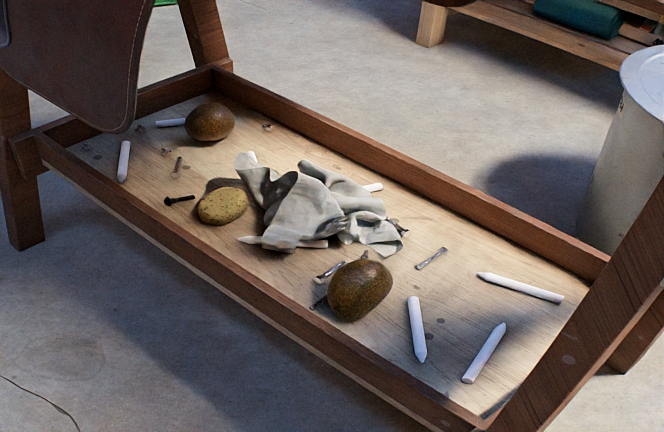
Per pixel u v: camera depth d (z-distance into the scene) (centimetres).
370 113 172.4
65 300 123.8
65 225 138.6
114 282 127.6
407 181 114.9
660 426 106.6
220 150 121.9
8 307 121.7
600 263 97.3
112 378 111.5
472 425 76.1
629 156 116.2
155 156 120.1
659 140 108.1
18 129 114.2
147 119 128.5
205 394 110.1
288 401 109.7
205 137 119.3
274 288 90.8
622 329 52.6
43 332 117.9
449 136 166.2
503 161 159.6
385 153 114.3
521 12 187.1
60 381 110.4
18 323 119.1
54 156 113.4
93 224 139.2
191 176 116.3
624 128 116.4
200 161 119.4
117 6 59.3
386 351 90.5
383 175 118.2
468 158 159.9
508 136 167.3
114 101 67.5
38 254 132.2
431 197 113.3
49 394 108.3
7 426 102.9
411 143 163.5
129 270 130.1
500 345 91.7
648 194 115.4
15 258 131.1
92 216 140.9
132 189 113.3
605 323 53.3
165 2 216.2
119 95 66.1
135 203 102.3
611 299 52.0
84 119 74.6
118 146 122.0
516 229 104.8
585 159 161.5
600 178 127.7
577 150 164.1
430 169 110.8
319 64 190.0
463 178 154.3
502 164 158.7
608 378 114.3
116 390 109.7
